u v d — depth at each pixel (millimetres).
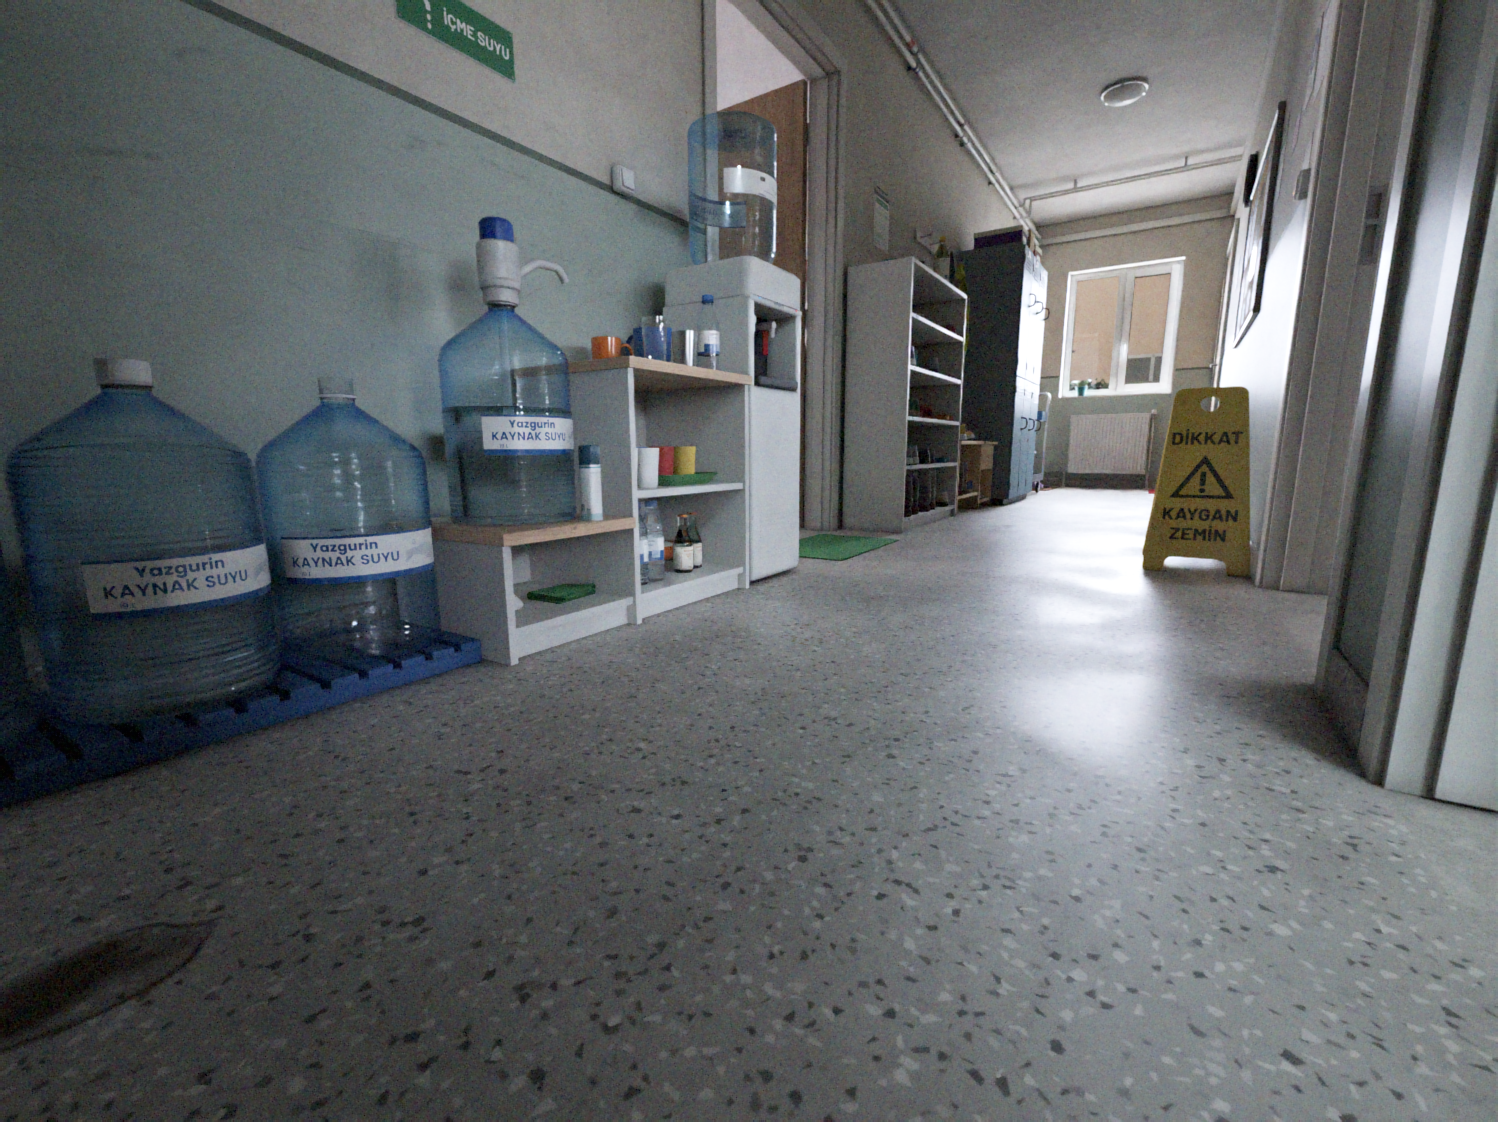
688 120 2152
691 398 1964
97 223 1022
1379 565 901
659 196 2071
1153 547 2221
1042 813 745
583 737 950
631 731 970
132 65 1038
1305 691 1112
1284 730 960
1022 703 1067
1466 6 808
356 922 579
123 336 1059
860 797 782
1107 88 4199
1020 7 3433
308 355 1285
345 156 1307
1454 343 714
